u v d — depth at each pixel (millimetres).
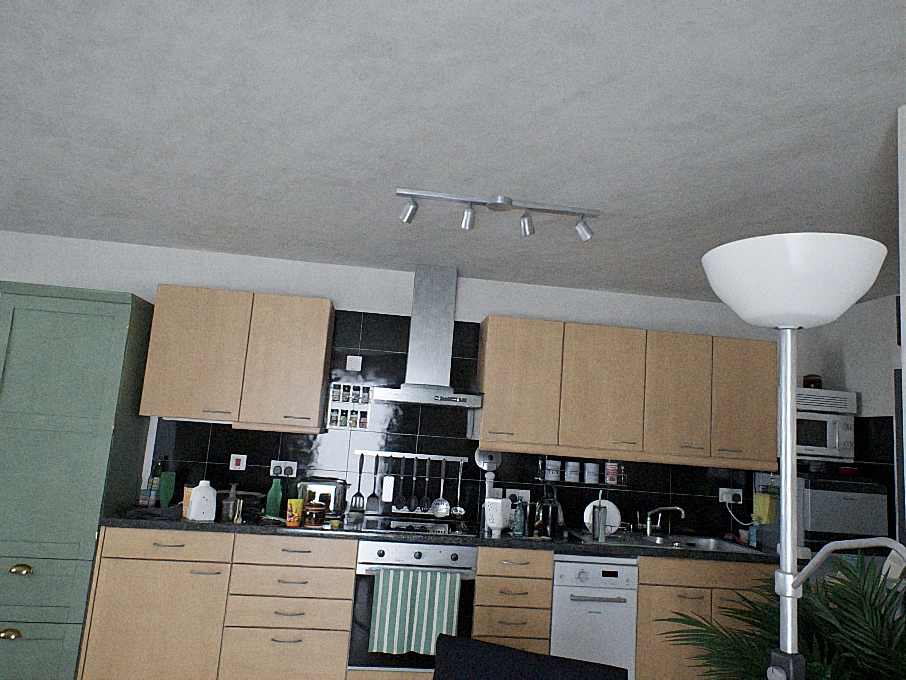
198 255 3956
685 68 1704
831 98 1799
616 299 4231
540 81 1813
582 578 3365
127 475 3527
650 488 4084
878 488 3637
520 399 3741
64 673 3121
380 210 2978
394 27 1620
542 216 2897
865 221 2685
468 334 4077
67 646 3137
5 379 3266
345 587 3246
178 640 3128
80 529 3216
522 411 3734
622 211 2764
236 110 2119
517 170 2422
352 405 3936
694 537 3996
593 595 3386
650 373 3853
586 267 3682
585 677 1913
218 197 2970
